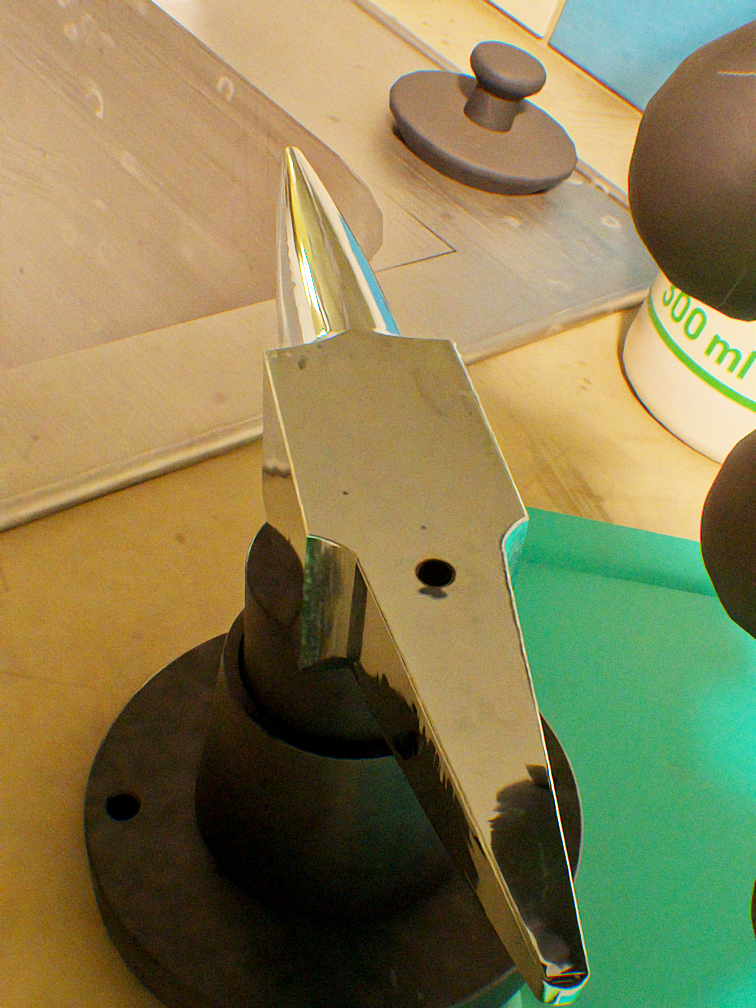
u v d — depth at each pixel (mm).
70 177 489
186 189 452
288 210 203
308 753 180
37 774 224
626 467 341
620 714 263
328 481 156
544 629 273
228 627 260
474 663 138
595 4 502
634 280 410
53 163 493
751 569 119
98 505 272
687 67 107
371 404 167
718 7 471
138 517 273
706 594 298
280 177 212
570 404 353
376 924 199
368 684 151
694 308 340
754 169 100
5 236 523
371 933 198
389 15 487
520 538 156
